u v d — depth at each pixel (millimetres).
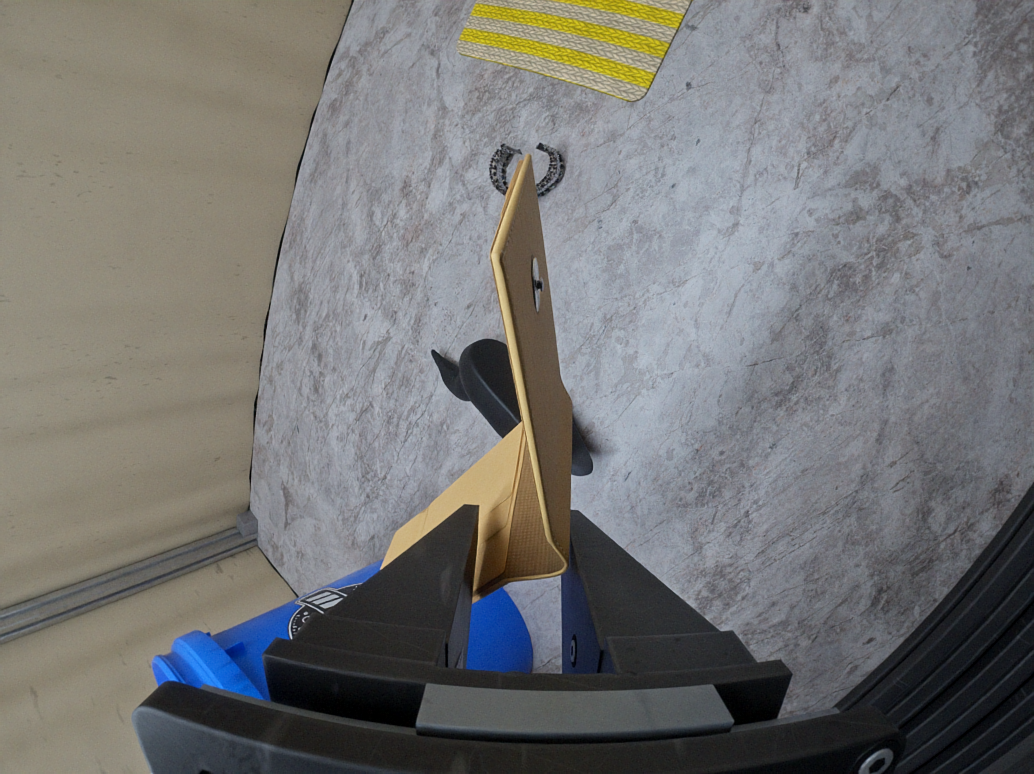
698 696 52
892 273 288
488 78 450
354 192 585
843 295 313
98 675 519
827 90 286
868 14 250
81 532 583
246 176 586
